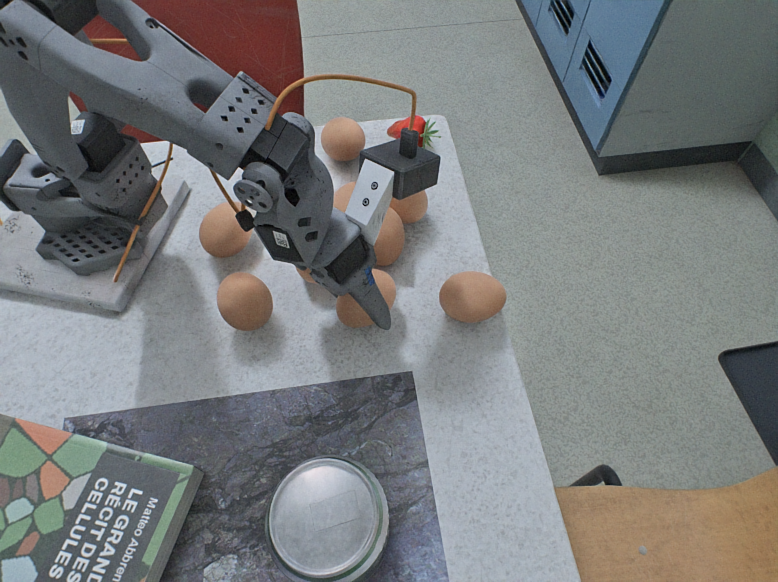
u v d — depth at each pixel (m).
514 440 0.388
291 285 0.459
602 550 0.608
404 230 0.491
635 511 0.630
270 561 0.344
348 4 1.996
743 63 1.241
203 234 0.444
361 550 0.247
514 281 1.334
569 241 1.401
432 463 0.379
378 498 0.264
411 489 0.368
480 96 1.714
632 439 1.122
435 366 0.419
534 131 1.626
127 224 0.435
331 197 0.345
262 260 0.473
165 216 0.483
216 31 0.774
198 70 0.286
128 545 0.328
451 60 1.814
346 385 0.409
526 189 1.499
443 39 1.878
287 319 0.441
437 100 1.703
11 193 0.410
